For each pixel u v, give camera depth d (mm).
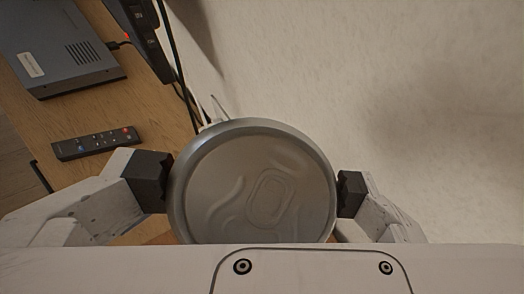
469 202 194
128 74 749
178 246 58
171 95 763
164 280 51
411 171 223
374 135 235
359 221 110
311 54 245
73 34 695
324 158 98
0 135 1058
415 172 219
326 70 240
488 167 168
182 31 524
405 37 165
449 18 141
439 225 233
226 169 84
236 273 56
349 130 261
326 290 58
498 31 128
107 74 702
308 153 94
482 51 137
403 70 178
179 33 548
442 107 170
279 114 375
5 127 1071
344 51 211
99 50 700
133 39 403
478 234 204
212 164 82
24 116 649
